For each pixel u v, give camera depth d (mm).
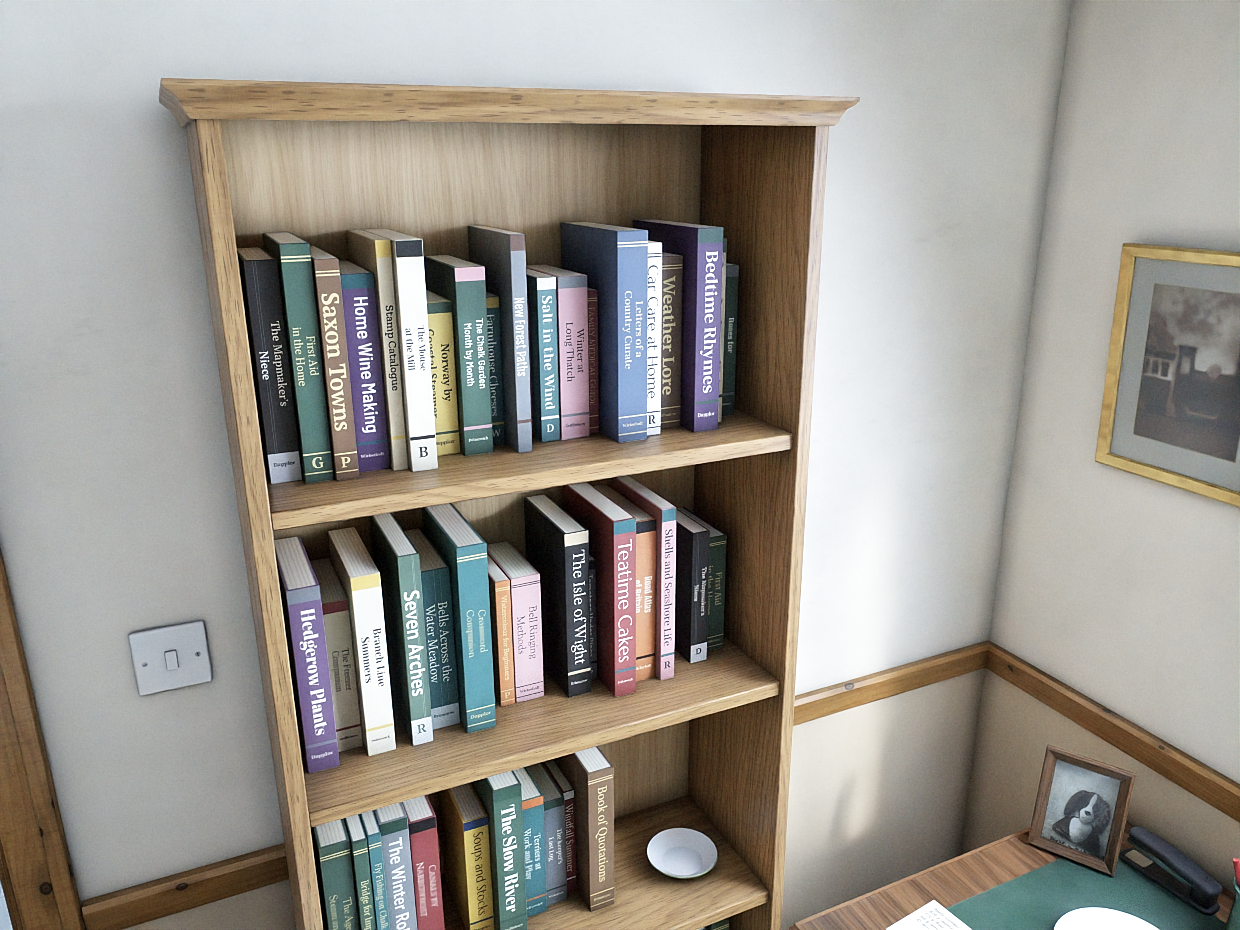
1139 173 1454
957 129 1491
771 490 1237
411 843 1195
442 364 1063
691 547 1276
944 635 1813
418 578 1086
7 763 1123
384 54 1101
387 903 1180
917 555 1720
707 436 1164
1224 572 1418
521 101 893
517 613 1197
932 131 1471
